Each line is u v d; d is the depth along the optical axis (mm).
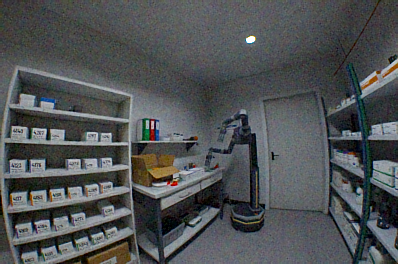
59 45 936
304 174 1869
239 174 2496
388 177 432
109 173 1242
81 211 821
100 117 1005
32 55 750
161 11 1144
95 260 727
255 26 1333
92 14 1025
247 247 1244
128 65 1587
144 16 1181
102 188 952
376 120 911
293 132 2067
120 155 1279
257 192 1736
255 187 1750
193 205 2225
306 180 1833
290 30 1314
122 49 1523
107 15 1083
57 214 696
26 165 585
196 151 2572
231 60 2065
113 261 833
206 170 1881
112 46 1411
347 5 775
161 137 1744
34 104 651
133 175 1340
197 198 2305
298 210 1812
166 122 2033
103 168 973
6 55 578
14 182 581
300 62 1966
